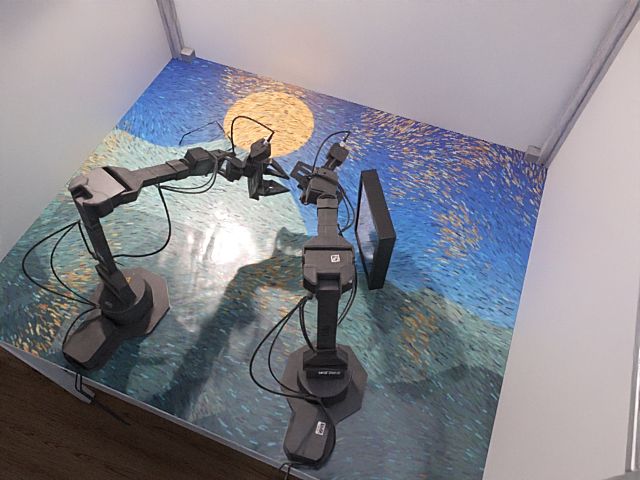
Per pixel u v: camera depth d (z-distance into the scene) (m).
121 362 1.288
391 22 1.478
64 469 1.940
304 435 1.150
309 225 1.512
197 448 1.984
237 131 1.706
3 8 1.191
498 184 1.603
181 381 1.264
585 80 1.356
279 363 1.292
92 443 1.989
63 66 1.417
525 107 1.538
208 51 1.851
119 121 1.722
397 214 1.538
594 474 0.656
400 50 1.542
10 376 2.122
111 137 1.684
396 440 1.199
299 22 1.599
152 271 1.424
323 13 1.540
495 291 1.407
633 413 0.532
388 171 1.624
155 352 1.302
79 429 2.016
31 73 1.324
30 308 1.361
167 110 1.752
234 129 1.710
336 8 1.510
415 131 1.717
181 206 1.542
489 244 1.486
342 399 1.237
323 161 1.643
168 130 1.704
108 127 1.681
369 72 1.653
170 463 1.955
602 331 0.783
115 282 1.207
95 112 1.598
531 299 1.274
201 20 1.745
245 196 1.565
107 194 1.022
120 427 2.021
